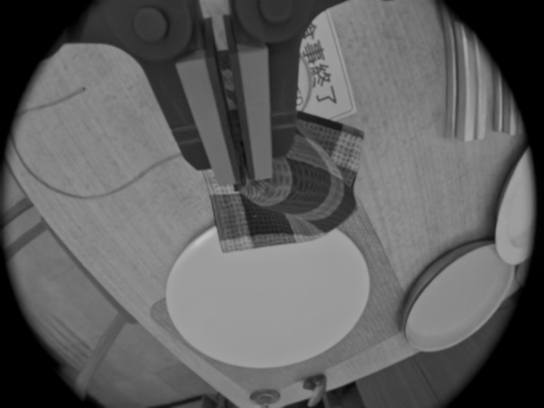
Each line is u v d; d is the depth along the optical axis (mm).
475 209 289
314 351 344
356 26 200
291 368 378
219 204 244
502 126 233
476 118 214
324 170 136
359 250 279
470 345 1008
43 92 196
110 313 1224
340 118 229
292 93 50
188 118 51
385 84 222
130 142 225
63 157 224
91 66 195
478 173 268
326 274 288
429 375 1009
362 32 203
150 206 253
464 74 196
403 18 198
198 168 64
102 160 229
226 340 321
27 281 1112
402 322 332
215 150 55
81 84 200
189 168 240
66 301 1176
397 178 262
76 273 1109
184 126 53
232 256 268
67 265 1087
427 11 195
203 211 260
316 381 406
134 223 259
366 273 292
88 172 233
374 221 282
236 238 248
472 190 277
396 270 315
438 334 372
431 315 350
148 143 227
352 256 280
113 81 202
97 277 283
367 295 307
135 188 244
